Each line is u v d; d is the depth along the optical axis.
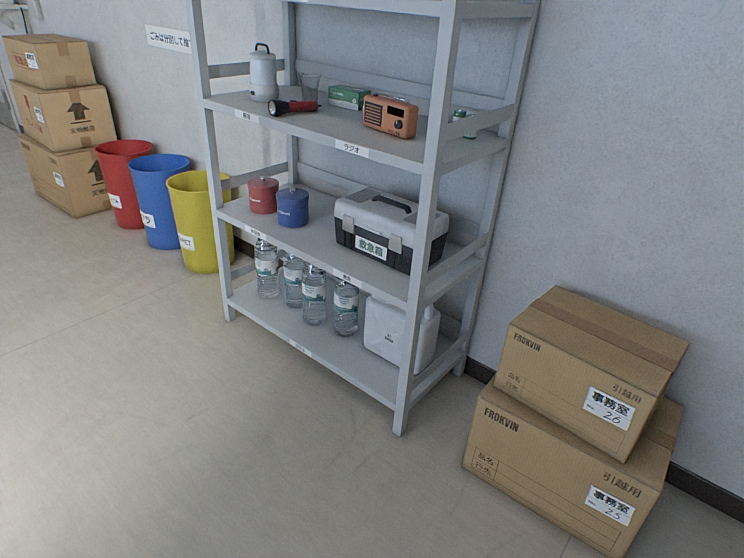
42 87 2.467
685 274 1.199
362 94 1.481
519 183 1.387
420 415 1.607
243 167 2.201
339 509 1.306
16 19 3.014
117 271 2.259
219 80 2.078
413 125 1.237
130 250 2.432
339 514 1.294
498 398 1.279
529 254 1.451
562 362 1.137
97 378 1.669
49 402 1.566
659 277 1.241
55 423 1.496
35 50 2.359
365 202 1.468
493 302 1.600
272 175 1.897
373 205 1.452
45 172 2.715
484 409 1.294
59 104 2.479
